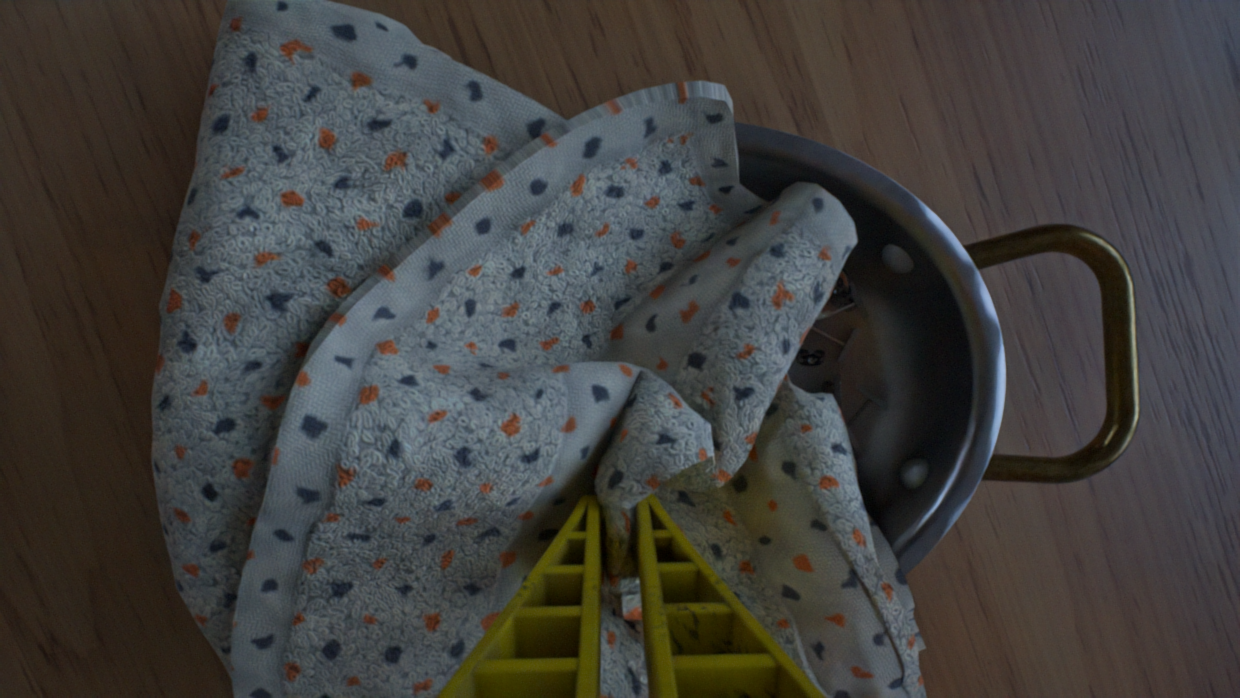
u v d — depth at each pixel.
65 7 0.184
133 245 0.189
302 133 0.141
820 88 0.191
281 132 0.141
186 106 0.186
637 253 0.167
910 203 0.163
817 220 0.153
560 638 0.115
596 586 0.122
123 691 0.200
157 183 0.188
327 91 0.142
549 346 0.167
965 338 0.170
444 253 0.143
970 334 0.168
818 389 0.197
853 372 0.197
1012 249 0.164
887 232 0.172
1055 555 0.204
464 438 0.139
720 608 0.114
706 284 0.157
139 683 0.200
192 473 0.141
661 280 0.168
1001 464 0.170
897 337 0.191
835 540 0.156
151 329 0.191
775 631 0.165
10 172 0.187
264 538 0.142
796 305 0.152
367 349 0.141
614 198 0.157
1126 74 0.192
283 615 0.150
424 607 0.156
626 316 0.166
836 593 0.157
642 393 0.151
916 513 0.174
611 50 0.188
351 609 0.153
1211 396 0.201
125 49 0.185
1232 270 0.198
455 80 0.144
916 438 0.187
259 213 0.140
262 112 0.141
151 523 0.196
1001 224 0.195
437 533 0.155
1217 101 0.194
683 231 0.171
